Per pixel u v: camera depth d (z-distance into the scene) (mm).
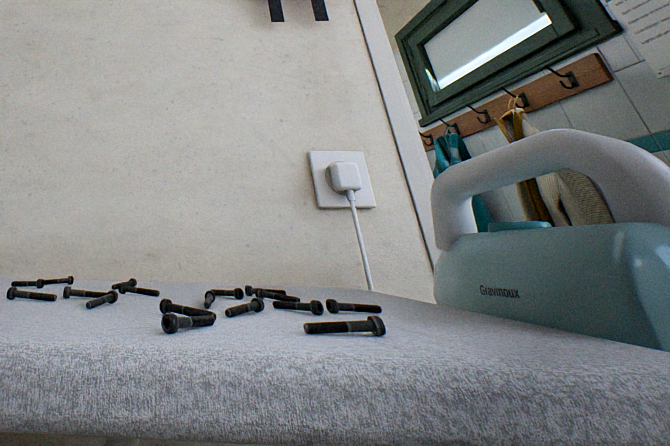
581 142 259
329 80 656
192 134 625
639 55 1135
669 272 197
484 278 304
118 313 243
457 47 1892
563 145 269
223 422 143
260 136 617
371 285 491
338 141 606
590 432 136
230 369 151
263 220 558
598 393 141
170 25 728
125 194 586
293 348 164
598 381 144
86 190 592
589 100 1272
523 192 1371
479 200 1631
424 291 507
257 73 670
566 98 1345
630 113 1159
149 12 745
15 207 586
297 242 542
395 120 613
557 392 142
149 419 144
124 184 593
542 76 1431
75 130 639
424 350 165
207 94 656
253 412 143
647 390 141
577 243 233
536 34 1447
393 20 2396
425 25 2073
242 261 535
